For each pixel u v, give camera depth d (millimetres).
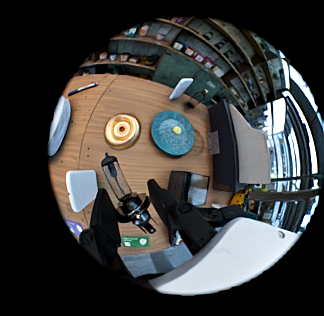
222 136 297
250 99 1360
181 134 254
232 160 253
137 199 57
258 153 196
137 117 182
